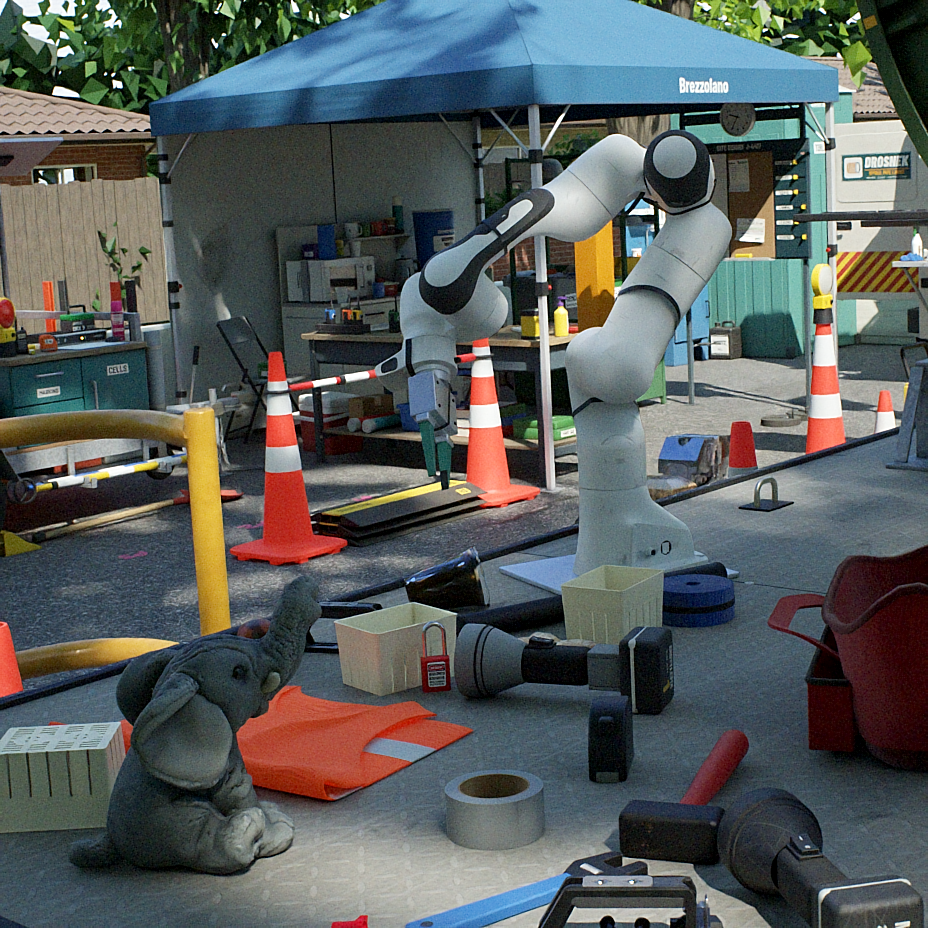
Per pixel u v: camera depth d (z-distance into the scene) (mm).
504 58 8874
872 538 3009
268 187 11366
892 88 3685
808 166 11003
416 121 12403
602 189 2776
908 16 3708
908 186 12584
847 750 1908
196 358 10000
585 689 2230
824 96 10770
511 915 1559
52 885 1687
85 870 1720
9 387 8284
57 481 8356
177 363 10843
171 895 1649
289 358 11442
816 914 1369
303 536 7746
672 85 9540
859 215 8636
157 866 1702
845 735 1905
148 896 1649
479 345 8701
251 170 11247
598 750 1887
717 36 10667
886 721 1851
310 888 1648
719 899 1574
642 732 2050
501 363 9237
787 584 2719
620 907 1448
